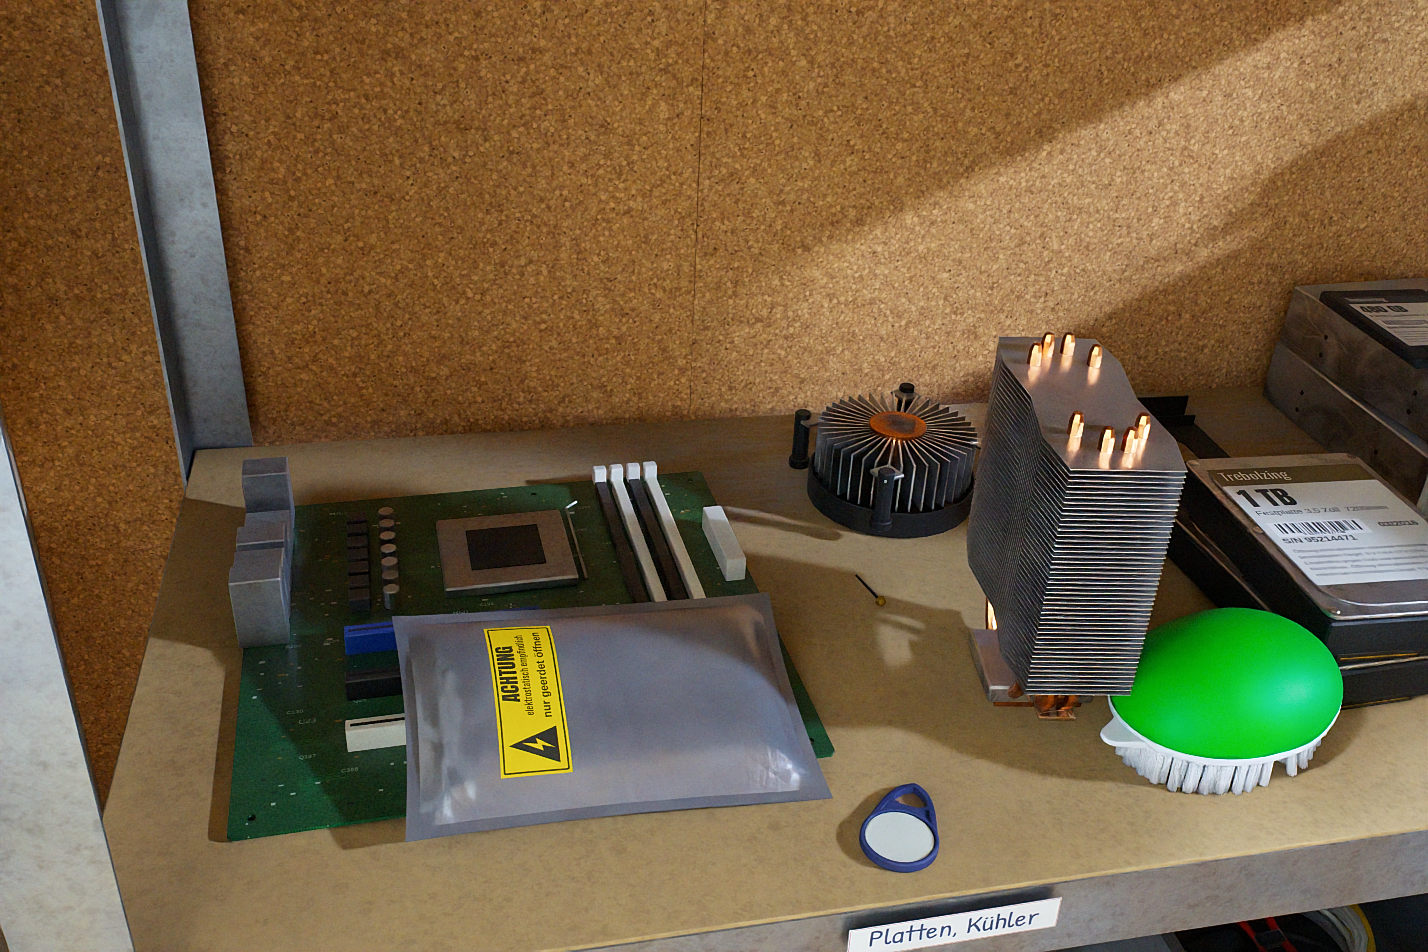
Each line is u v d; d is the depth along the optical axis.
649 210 0.776
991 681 0.590
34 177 0.696
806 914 0.487
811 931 0.491
